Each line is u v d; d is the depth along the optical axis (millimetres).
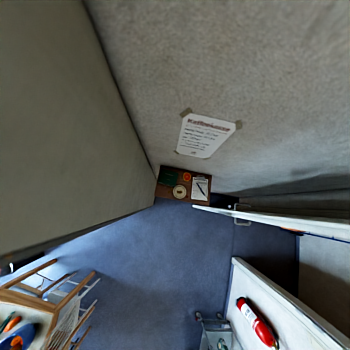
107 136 271
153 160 807
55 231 166
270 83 192
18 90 88
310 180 580
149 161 846
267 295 898
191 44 163
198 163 703
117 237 1566
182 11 124
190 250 1584
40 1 89
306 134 284
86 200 238
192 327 1305
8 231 99
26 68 89
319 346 533
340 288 1058
